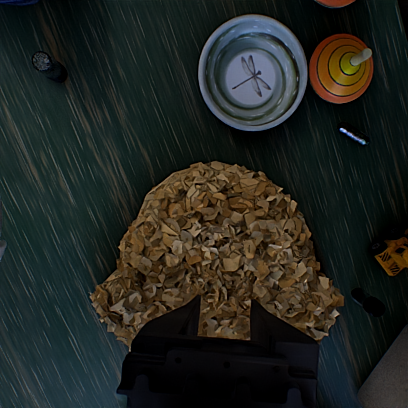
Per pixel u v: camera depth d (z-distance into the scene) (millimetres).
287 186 330
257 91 306
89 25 295
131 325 279
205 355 137
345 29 314
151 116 310
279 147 324
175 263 281
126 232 323
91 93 303
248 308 287
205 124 315
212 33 284
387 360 357
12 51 293
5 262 318
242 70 303
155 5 297
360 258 347
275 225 278
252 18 283
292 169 328
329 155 329
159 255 280
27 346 331
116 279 296
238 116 304
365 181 336
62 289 326
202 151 318
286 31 287
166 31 301
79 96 302
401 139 333
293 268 280
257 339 193
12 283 321
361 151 331
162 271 282
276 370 137
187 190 282
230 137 319
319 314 297
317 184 332
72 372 339
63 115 303
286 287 277
